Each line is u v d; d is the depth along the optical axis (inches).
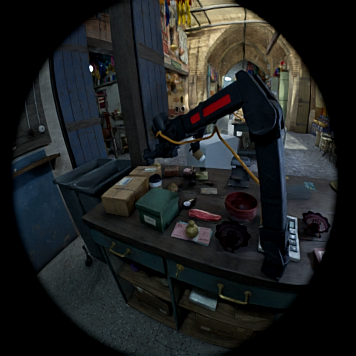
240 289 16.72
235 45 382.74
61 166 60.35
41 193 52.91
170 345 32.40
